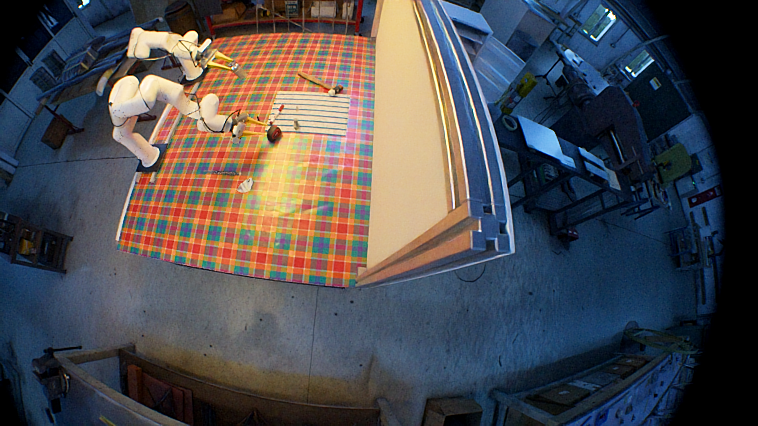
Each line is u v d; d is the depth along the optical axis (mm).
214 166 1044
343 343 1603
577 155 957
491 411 1482
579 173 918
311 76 1205
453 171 208
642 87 2214
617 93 974
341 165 1085
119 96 519
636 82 2338
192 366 1442
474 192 176
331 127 1135
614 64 2962
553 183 1095
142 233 928
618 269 1959
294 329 1604
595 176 938
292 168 1065
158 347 1442
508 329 1691
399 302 1707
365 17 2716
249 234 973
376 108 1110
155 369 1214
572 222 1721
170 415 1099
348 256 980
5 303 1102
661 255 2180
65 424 477
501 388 1544
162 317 1516
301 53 1302
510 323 1706
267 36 1355
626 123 959
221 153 1065
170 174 1018
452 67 220
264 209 1006
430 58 256
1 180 1376
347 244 993
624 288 1894
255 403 1246
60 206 1628
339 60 1297
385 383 1538
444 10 273
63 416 492
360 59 1314
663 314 1839
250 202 1009
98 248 1583
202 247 941
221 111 1136
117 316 1451
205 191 1008
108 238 1622
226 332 1550
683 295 2024
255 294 1646
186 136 1082
